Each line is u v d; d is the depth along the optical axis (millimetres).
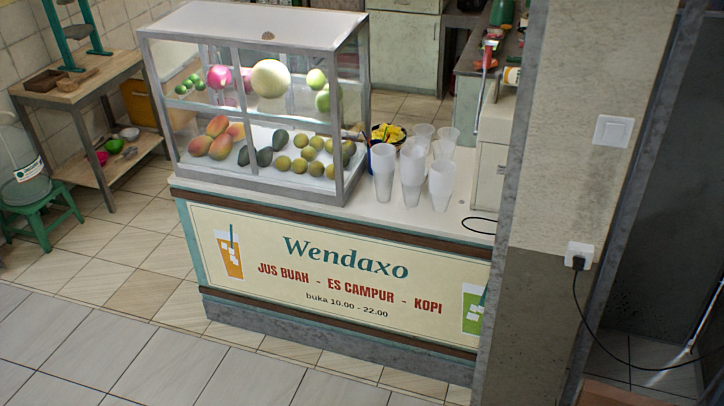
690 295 2408
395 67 4589
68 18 3521
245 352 2677
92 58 3502
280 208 2225
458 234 2007
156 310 2906
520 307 1943
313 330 2608
